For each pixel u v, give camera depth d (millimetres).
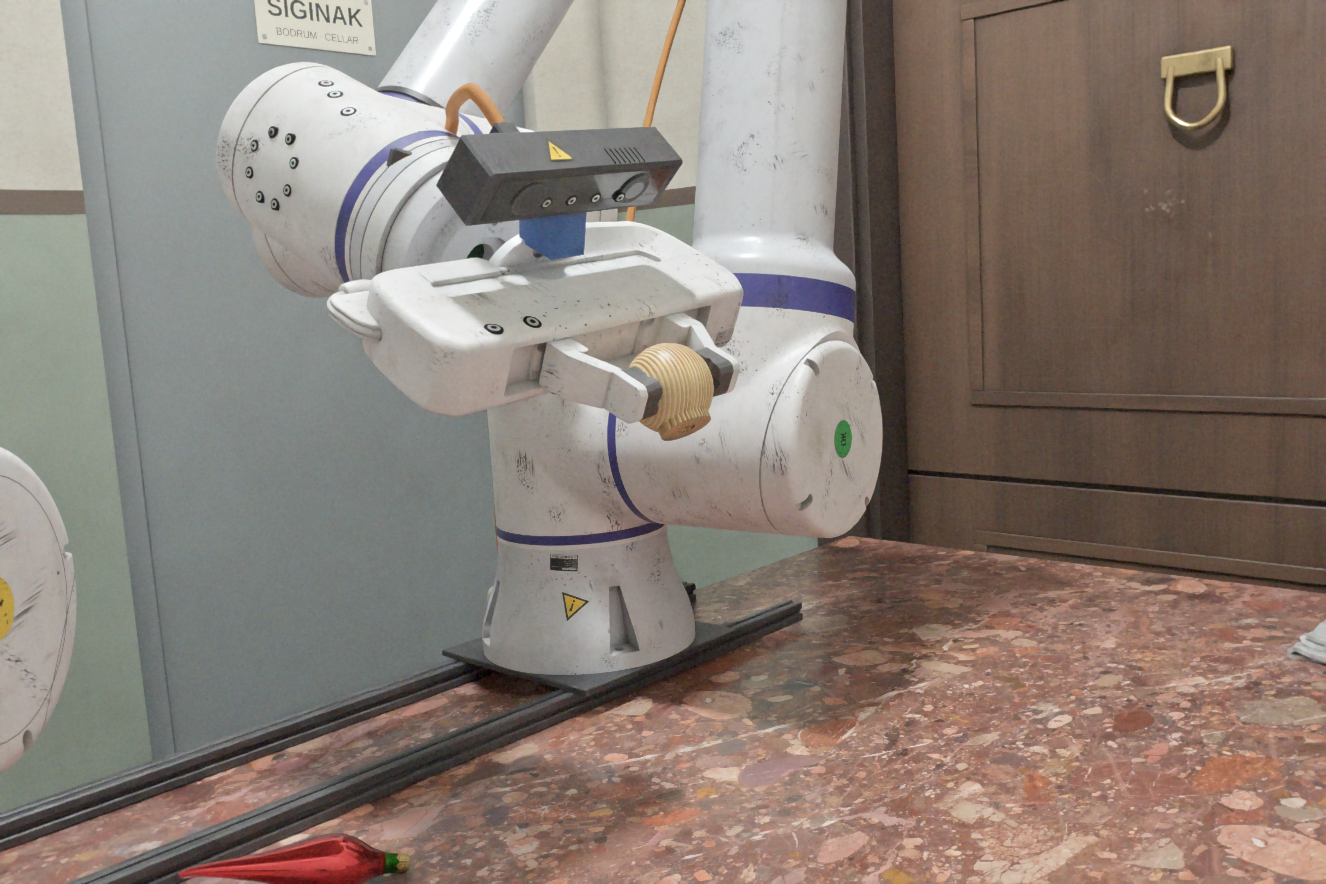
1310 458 1524
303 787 882
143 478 1637
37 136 1478
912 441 1929
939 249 1848
